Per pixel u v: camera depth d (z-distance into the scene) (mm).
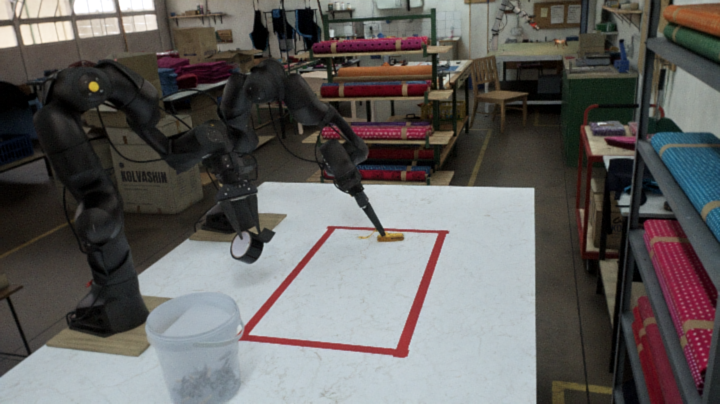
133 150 5158
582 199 4993
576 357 2903
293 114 2090
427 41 4731
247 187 1873
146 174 5206
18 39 8900
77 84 1441
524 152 6503
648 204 2529
